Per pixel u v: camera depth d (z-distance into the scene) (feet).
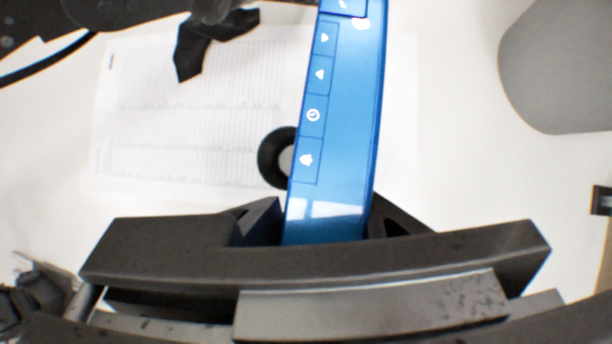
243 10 1.415
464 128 1.335
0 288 0.993
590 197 1.254
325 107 0.274
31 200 1.557
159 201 1.459
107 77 1.504
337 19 0.286
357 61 0.280
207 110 1.442
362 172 0.267
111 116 1.495
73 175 1.518
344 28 0.285
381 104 0.278
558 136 1.283
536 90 1.054
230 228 0.166
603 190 1.209
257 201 0.299
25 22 0.264
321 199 0.264
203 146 1.441
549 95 0.988
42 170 1.547
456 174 1.336
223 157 1.431
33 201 1.554
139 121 1.476
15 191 1.577
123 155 1.483
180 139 1.452
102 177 1.495
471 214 1.326
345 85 0.277
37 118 1.561
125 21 0.364
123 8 0.340
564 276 1.263
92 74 1.517
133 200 1.474
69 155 1.523
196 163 1.443
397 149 1.362
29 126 1.568
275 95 1.414
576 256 1.257
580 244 1.256
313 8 1.406
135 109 1.480
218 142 1.434
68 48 0.415
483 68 1.328
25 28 0.271
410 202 1.353
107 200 1.490
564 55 0.797
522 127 1.305
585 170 1.261
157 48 1.476
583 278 1.247
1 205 1.595
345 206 0.264
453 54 1.343
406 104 1.361
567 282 1.259
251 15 1.428
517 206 1.303
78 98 1.524
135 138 1.477
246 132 1.423
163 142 1.461
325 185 0.266
